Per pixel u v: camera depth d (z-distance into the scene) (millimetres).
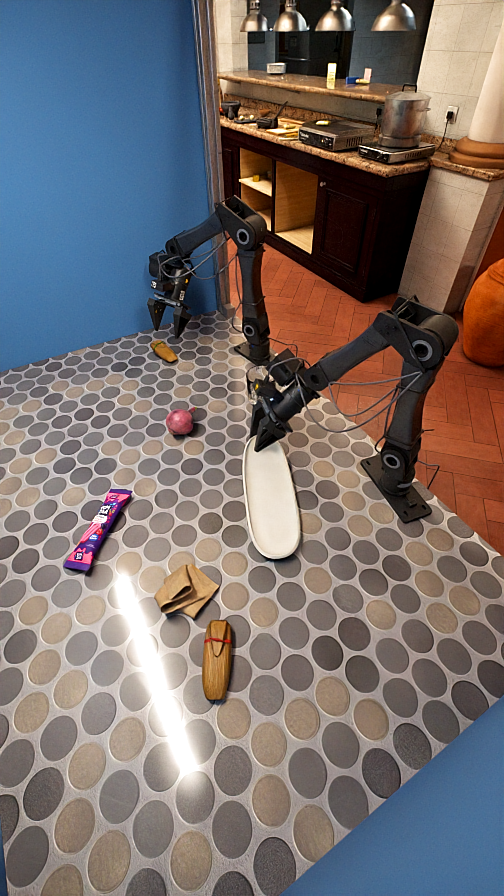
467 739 527
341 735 603
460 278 2800
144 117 1034
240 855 517
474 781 347
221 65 4620
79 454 1010
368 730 607
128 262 1243
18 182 990
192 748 595
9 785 569
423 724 611
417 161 2602
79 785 567
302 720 617
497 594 748
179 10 939
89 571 791
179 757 588
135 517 877
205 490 926
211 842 526
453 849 253
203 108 1073
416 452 830
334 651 684
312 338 2805
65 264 1158
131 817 544
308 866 510
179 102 1051
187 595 734
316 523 860
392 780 566
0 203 998
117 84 967
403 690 642
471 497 1847
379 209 2694
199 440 1038
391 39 5597
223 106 3882
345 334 2835
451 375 2488
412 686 646
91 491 928
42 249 1105
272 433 939
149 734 607
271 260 3748
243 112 4198
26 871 510
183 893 495
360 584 765
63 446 1030
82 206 1089
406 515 869
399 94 2431
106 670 669
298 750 591
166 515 880
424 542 825
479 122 2346
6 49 843
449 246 2712
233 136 3822
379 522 859
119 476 958
